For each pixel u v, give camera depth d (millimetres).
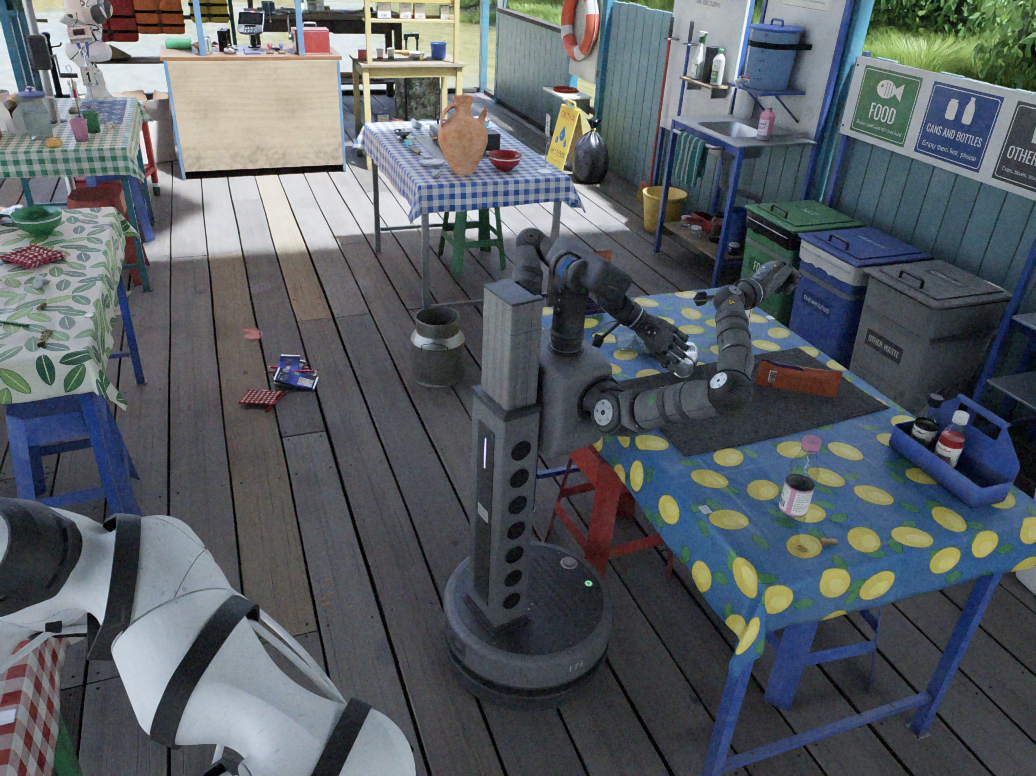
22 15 7339
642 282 4528
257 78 5616
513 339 1582
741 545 1513
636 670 2168
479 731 1981
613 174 6461
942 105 3409
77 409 2327
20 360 1989
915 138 3562
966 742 2019
